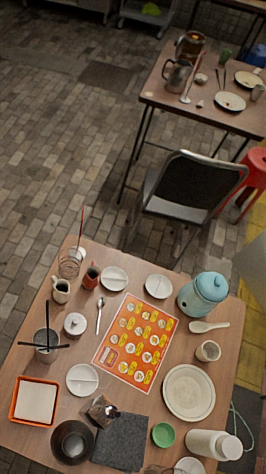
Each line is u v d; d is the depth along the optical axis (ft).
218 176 3.123
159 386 2.343
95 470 2.110
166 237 5.918
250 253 5.217
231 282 5.597
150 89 3.854
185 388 2.330
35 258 5.613
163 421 2.247
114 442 2.133
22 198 6.163
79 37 8.967
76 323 2.217
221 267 5.709
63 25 9.275
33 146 6.793
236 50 9.155
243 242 5.980
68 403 2.276
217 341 2.497
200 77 3.990
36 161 6.601
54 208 6.079
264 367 5.004
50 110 7.359
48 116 7.253
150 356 2.424
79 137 6.973
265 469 4.392
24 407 2.092
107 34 9.114
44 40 8.805
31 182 6.345
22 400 2.109
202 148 7.041
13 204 6.094
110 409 1.409
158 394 2.320
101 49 8.706
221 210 6.277
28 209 6.053
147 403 2.293
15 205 6.093
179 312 2.582
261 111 3.805
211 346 2.356
